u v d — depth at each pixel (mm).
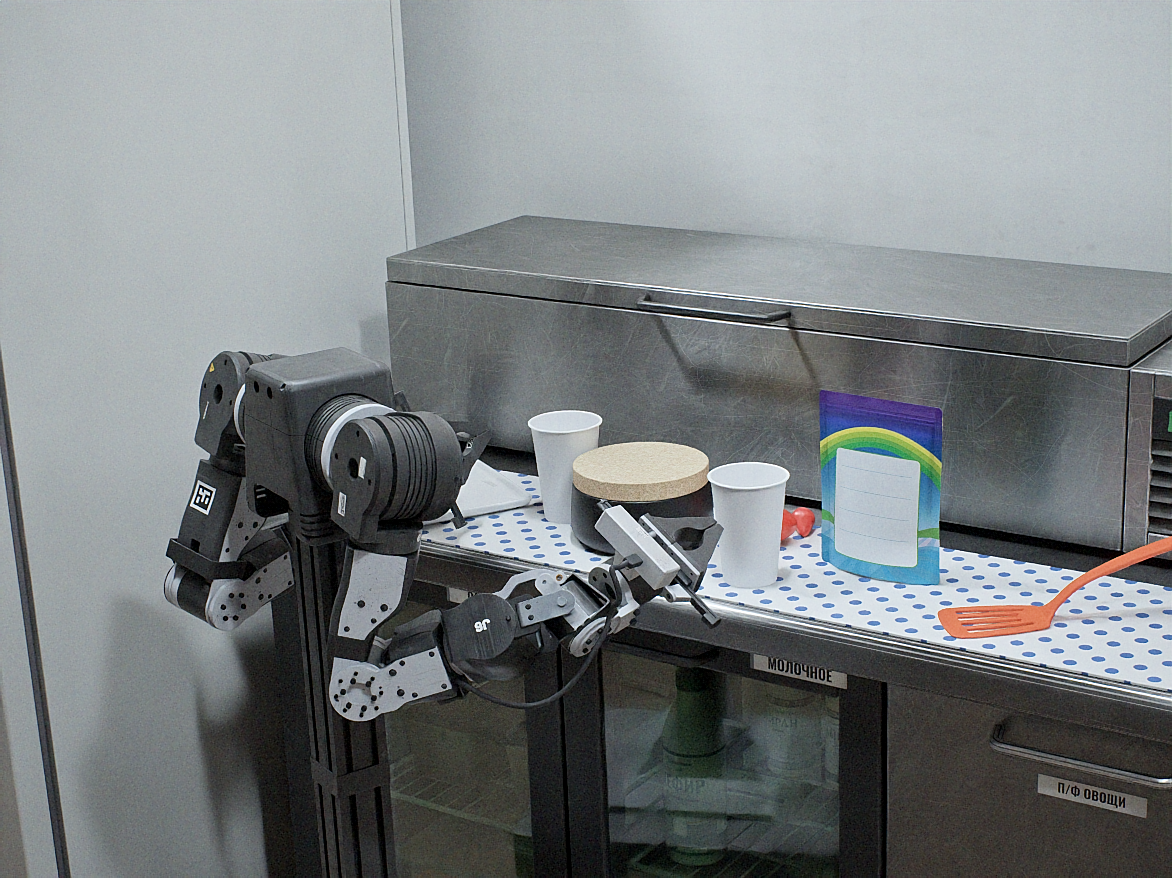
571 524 2380
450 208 3121
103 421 2533
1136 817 2021
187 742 2740
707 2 2769
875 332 2356
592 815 2436
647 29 2835
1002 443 2298
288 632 2652
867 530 2217
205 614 2145
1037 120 2548
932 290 2432
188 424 2660
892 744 2163
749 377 2467
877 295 2419
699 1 2776
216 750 2791
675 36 2812
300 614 2088
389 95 2910
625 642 2334
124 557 2595
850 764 2201
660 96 2853
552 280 2601
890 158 2678
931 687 2055
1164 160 2470
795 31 2706
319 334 2853
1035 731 2060
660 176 2889
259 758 2869
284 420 1948
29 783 2511
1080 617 2102
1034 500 2295
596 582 1976
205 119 2610
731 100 2790
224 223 2665
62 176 2424
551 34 2928
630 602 1949
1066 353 2229
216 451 2106
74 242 2454
